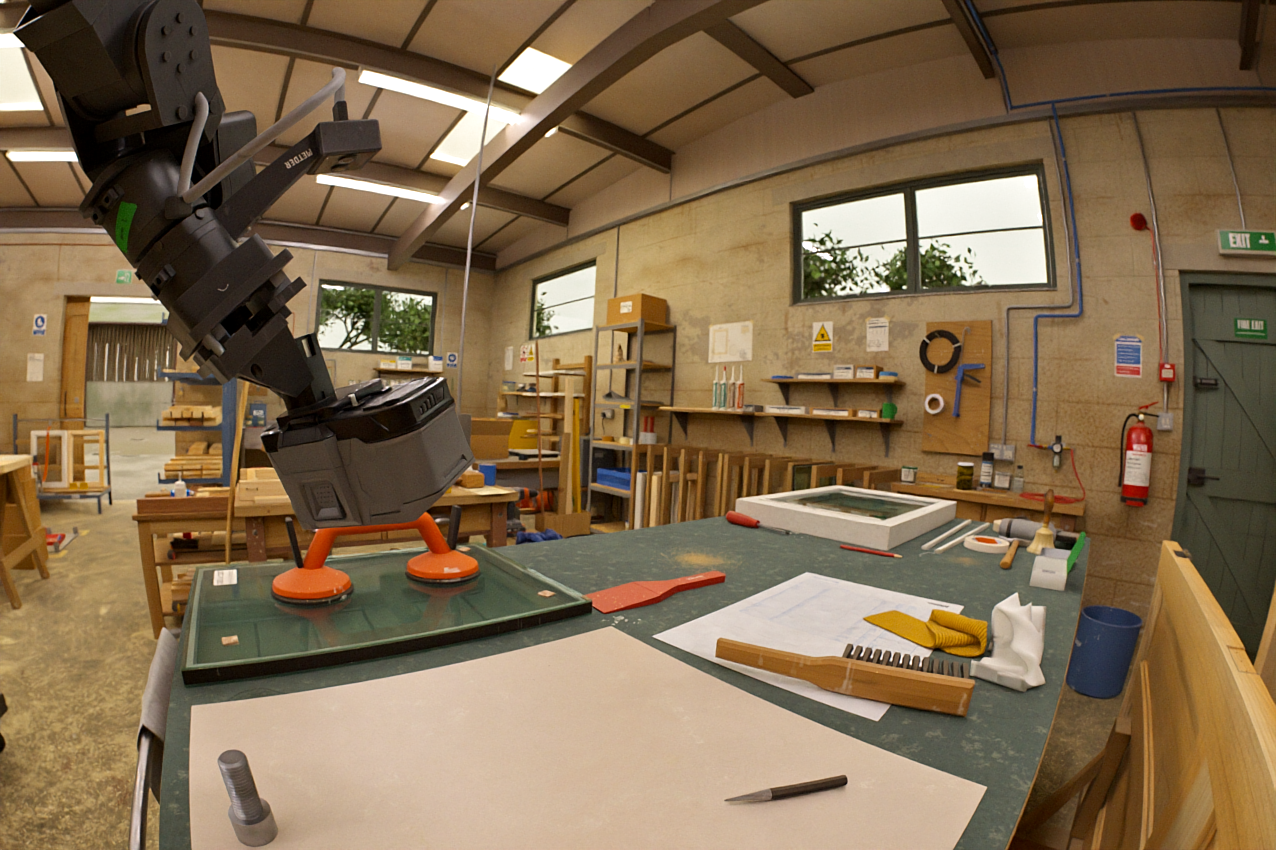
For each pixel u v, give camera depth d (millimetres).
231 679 397
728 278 3932
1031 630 489
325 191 4540
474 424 2755
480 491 2173
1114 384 1984
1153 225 1717
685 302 4283
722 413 4013
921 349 2779
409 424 260
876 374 2922
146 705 379
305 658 452
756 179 3645
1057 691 435
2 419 3000
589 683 509
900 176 2818
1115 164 1812
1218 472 1597
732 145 3831
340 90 256
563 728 423
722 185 3871
